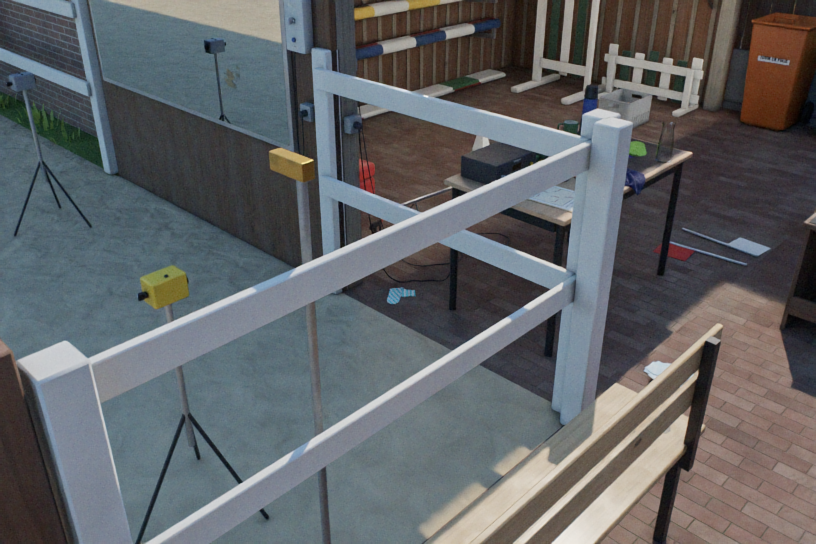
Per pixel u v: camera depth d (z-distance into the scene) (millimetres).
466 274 4422
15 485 1402
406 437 3187
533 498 1754
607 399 2682
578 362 3072
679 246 4721
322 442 2141
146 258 4596
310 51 3695
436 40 7462
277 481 2056
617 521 2204
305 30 3633
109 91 5410
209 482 2959
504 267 3216
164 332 1635
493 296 4202
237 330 1779
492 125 3004
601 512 2222
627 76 7516
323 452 2159
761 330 3903
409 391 2372
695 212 5187
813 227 3629
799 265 3736
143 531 2669
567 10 7502
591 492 2016
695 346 2287
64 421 1410
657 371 3552
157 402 3390
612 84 7622
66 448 1432
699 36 7194
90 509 1516
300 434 3203
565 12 7524
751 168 5913
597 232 2797
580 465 1898
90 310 4072
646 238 4837
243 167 4513
